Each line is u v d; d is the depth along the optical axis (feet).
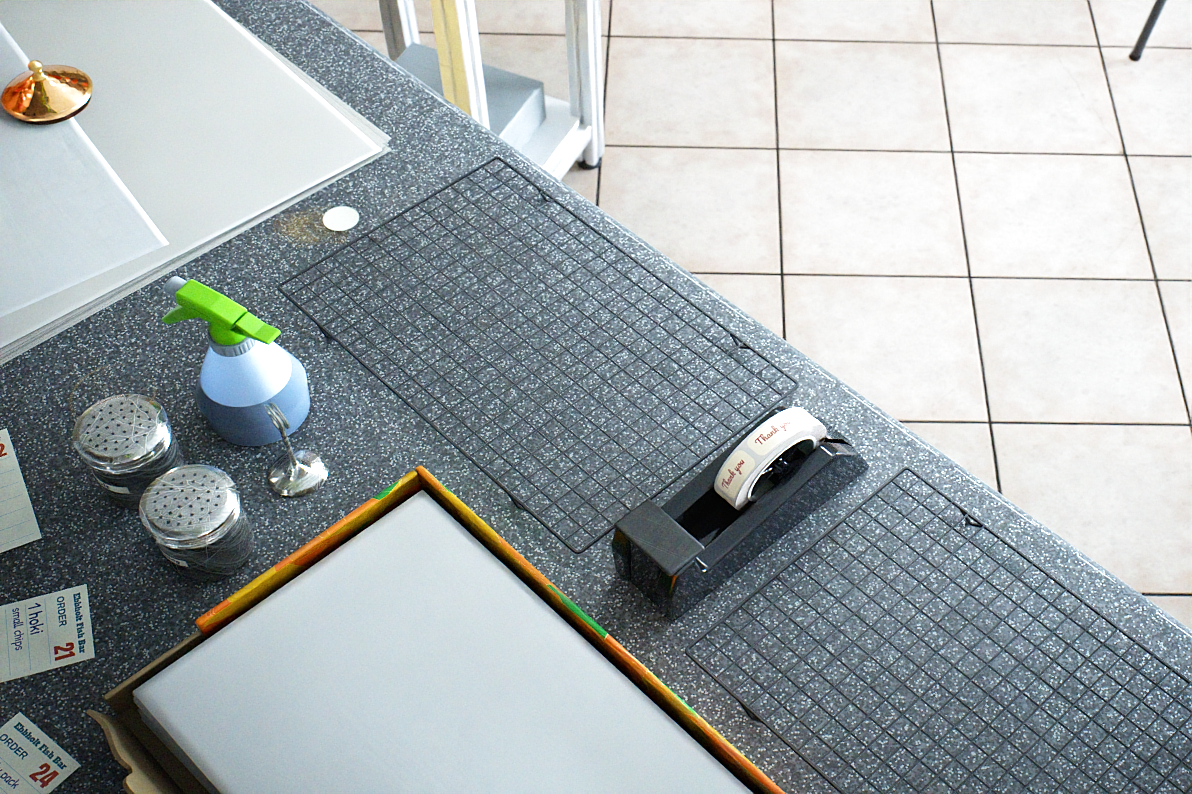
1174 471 8.006
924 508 4.674
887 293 8.718
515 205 5.421
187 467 4.322
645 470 4.725
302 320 5.053
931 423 8.148
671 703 4.053
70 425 4.753
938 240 8.995
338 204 5.392
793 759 4.146
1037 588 4.457
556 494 4.657
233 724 4.001
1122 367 8.437
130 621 4.334
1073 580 4.533
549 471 4.710
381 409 4.835
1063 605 4.478
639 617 4.402
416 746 3.981
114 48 5.837
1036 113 9.729
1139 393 8.326
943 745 4.187
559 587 4.454
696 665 4.312
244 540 4.401
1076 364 8.438
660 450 4.775
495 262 5.246
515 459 4.733
